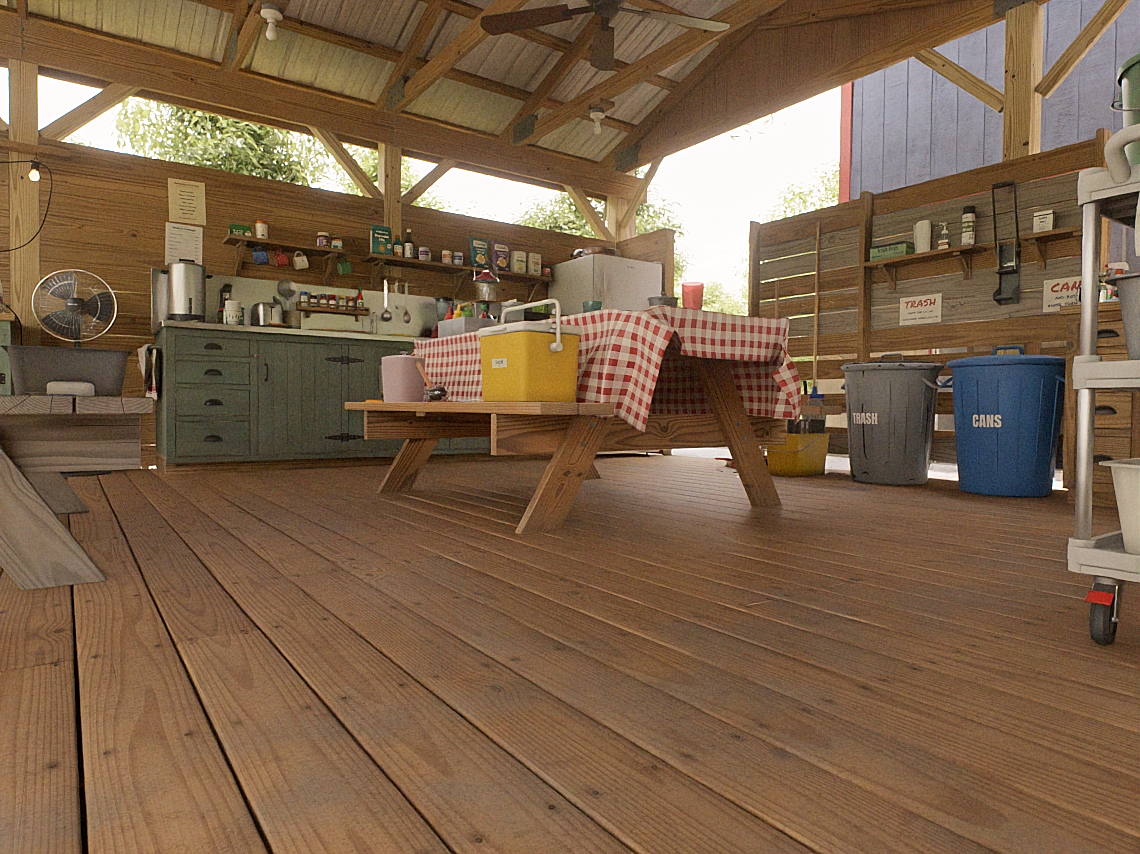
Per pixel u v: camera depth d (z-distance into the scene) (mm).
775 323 2717
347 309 5351
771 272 5316
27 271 4254
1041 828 729
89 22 4669
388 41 5252
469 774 826
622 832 715
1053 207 3801
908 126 5829
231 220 4891
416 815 741
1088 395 1309
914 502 3290
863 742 914
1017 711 1014
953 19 4292
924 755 881
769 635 1342
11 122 4192
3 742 893
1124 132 1198
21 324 4244
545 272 6152
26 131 4233
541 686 1094
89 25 4690
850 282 4784
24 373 2453
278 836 703
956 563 1987
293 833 709
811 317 5035
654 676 1132
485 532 2406
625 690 1075
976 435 3613
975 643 1306
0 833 705
